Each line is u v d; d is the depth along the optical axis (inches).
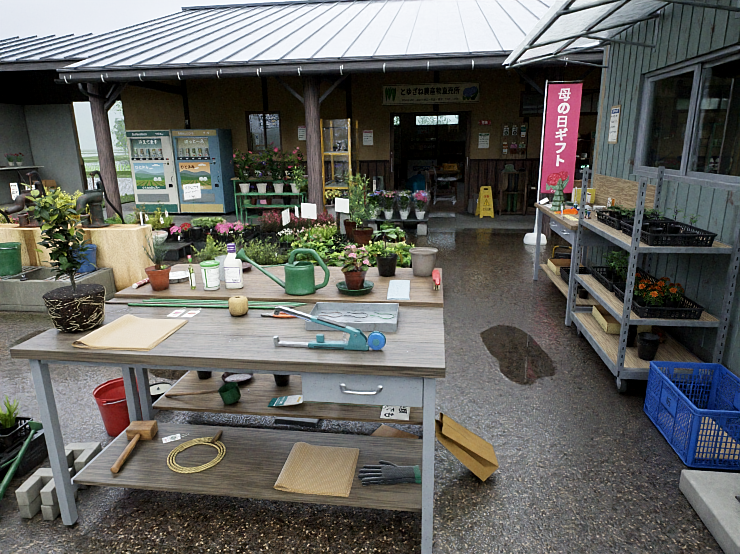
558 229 172.05
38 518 80.73
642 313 110.20
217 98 419.93
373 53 274.80
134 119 434.35
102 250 195.99
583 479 87.79
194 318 80.30
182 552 73.44
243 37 361.37
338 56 278.86
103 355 67.57
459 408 111.70
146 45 356.20
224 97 418.92
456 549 73.18
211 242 196.53
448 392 118.90
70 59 328.82
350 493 74.48
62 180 458.50
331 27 377.95
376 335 65.98
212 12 525.72
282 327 75.72
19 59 335.06
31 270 194.18
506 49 266.97
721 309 110.83
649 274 135.74
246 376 112.43
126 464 82.17
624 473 89.21
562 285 178.89
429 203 483.91
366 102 404.55
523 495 84.07
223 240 276.14
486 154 402.48
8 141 430.58
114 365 70.06
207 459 83.10
